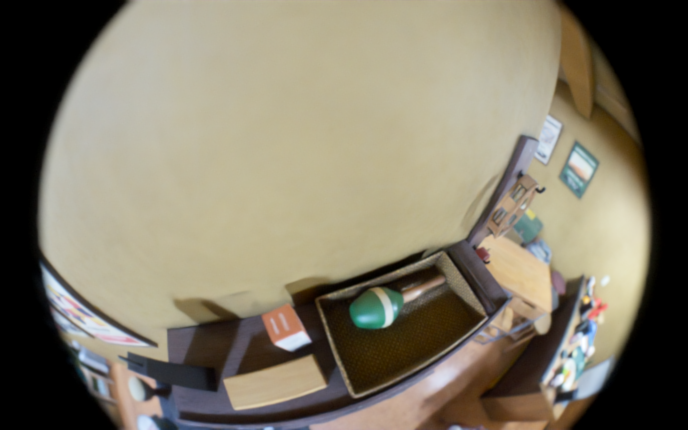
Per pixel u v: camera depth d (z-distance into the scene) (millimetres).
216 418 164
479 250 531
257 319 337
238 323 324
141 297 181
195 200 143
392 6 83
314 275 308
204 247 182
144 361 103
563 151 1056
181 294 217
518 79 162
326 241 257
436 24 99
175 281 195
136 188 101
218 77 88
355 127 160
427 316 347
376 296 308
